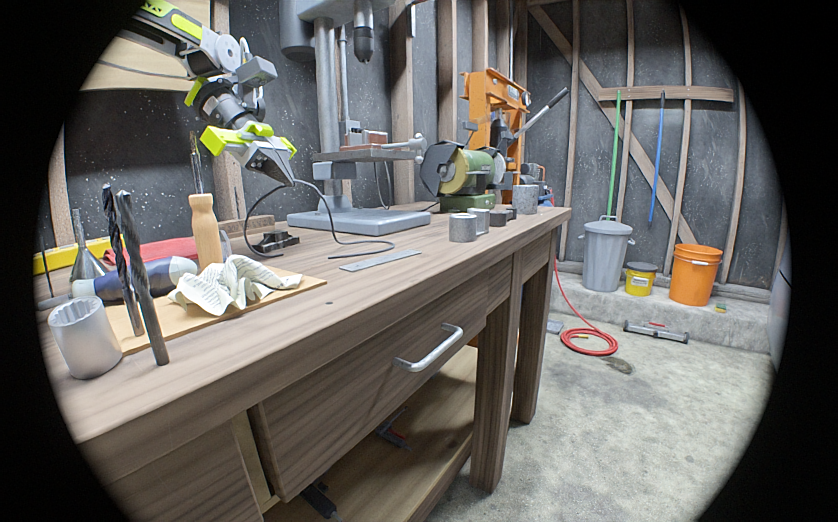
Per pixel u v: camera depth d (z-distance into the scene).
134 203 0.722
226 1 0.719
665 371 1.644
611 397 1.482
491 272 0.699
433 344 0.490
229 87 0.465
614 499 0.972
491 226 0.780
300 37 0.754
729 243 2.054
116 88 0.568
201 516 0.224
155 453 0.178
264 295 0.336
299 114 1.063
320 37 0.730
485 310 0.648
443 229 0.756
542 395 1.532
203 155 0.840
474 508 0.992
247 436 0.275
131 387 0.191
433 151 0.967
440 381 1.276
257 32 0.887
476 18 1.854
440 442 0.977
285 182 0.479
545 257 1.096
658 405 1.394
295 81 1.027
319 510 0.734
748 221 2.001
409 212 0.818
